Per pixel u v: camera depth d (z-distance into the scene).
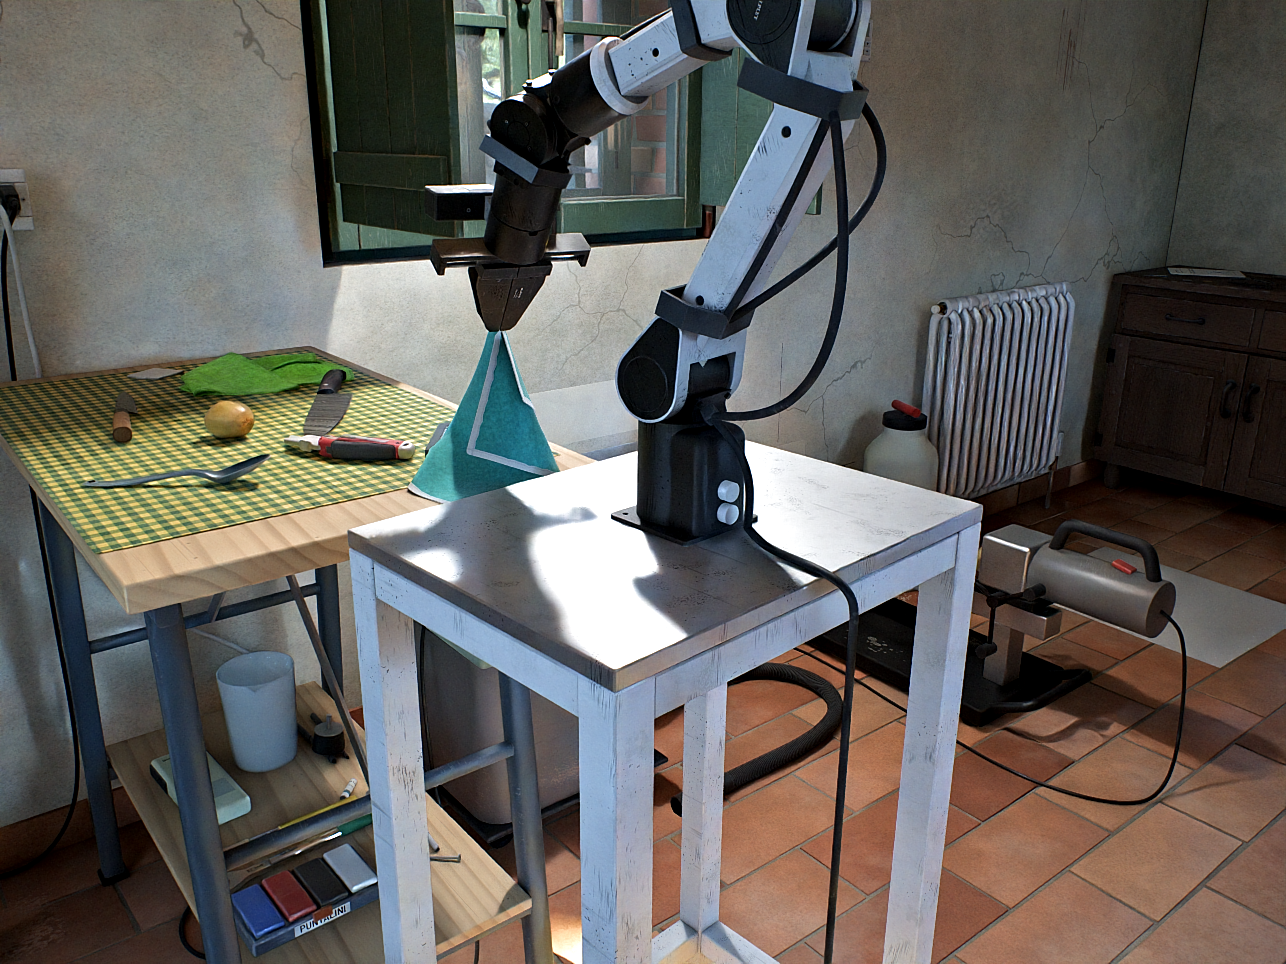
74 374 1.554
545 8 1.946
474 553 0.815
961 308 2.786
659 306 0.793
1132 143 3.309
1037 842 1.796
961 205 2.848
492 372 1.026
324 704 1.771
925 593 0.951
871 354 2.770
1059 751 2.061
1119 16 3.088
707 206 2.334
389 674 0.882
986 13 2.712
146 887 1.675
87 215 1.557
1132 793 1.931
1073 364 3.423
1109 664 2.398
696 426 0.838
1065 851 1.774
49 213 1.526
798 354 2.595
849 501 0.934
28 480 1.154
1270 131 3.306
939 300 2.894
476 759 1.270
